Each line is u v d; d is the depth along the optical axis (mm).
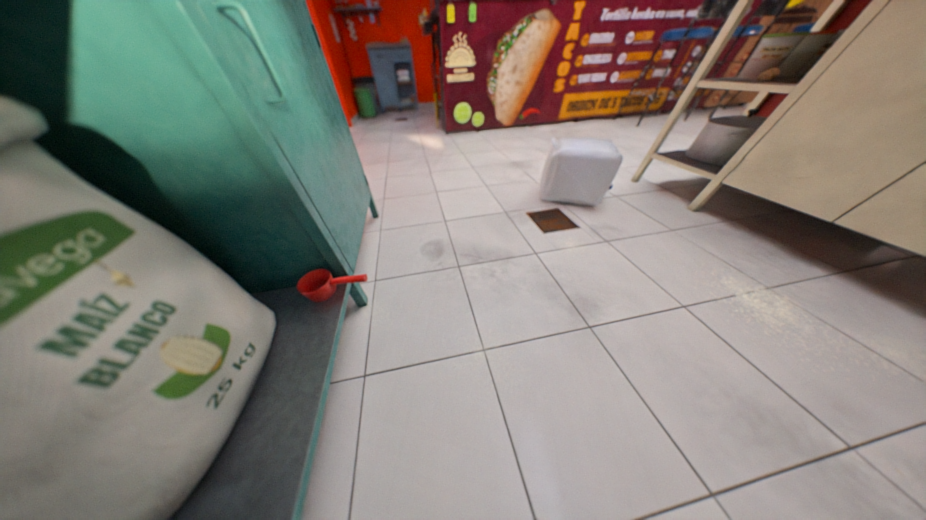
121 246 252
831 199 678
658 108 2560
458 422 470
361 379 543
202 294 325
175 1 237
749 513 361
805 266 750
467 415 478
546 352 572
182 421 275
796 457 407
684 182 1260
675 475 397
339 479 413
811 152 698
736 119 930
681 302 666
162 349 259
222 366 325
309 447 334
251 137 334
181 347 277
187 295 304
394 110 3781
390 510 381
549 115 2382
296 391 390
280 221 457
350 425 474
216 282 361
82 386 201
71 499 197
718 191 1165
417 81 3535
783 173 758
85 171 336
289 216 453
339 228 579
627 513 367
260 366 403
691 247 847
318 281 572
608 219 1017
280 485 302
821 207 697
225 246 473
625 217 1023
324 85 640
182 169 358
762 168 802
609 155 908
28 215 194
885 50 569
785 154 747
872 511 356
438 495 392
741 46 2273
